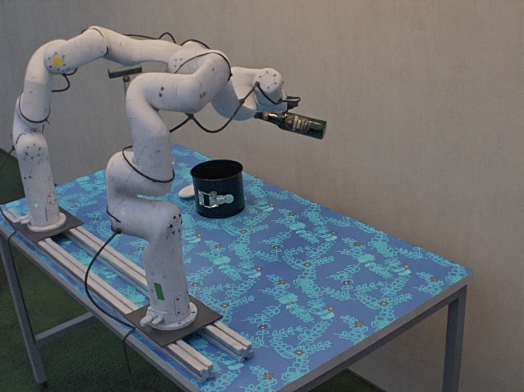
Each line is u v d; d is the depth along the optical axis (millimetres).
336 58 2428
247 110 1959
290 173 2827
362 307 1942
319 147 2646
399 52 2208
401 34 2177
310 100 2600
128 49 2212
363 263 2139
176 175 2802
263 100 2051
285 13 2547
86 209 2597
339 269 2121
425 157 2268
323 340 1828
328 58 2458
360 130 2455
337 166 2604
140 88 1685
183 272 1821
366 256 2173
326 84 2508
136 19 3339
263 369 1745
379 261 2142
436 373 2544
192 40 2304
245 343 1775
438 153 2221
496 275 2192
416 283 2022
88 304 2093
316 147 2659
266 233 2345
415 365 2619
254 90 2035
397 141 2339
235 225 2408
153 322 1812
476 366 2377
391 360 2717
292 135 2742
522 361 2211
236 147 3050
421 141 2260
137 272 2120
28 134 2263
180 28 3083
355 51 2350
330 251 2215
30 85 2202
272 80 1986
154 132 1664
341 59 2412
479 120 2059
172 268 1785
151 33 3276
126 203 1771
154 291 1812
